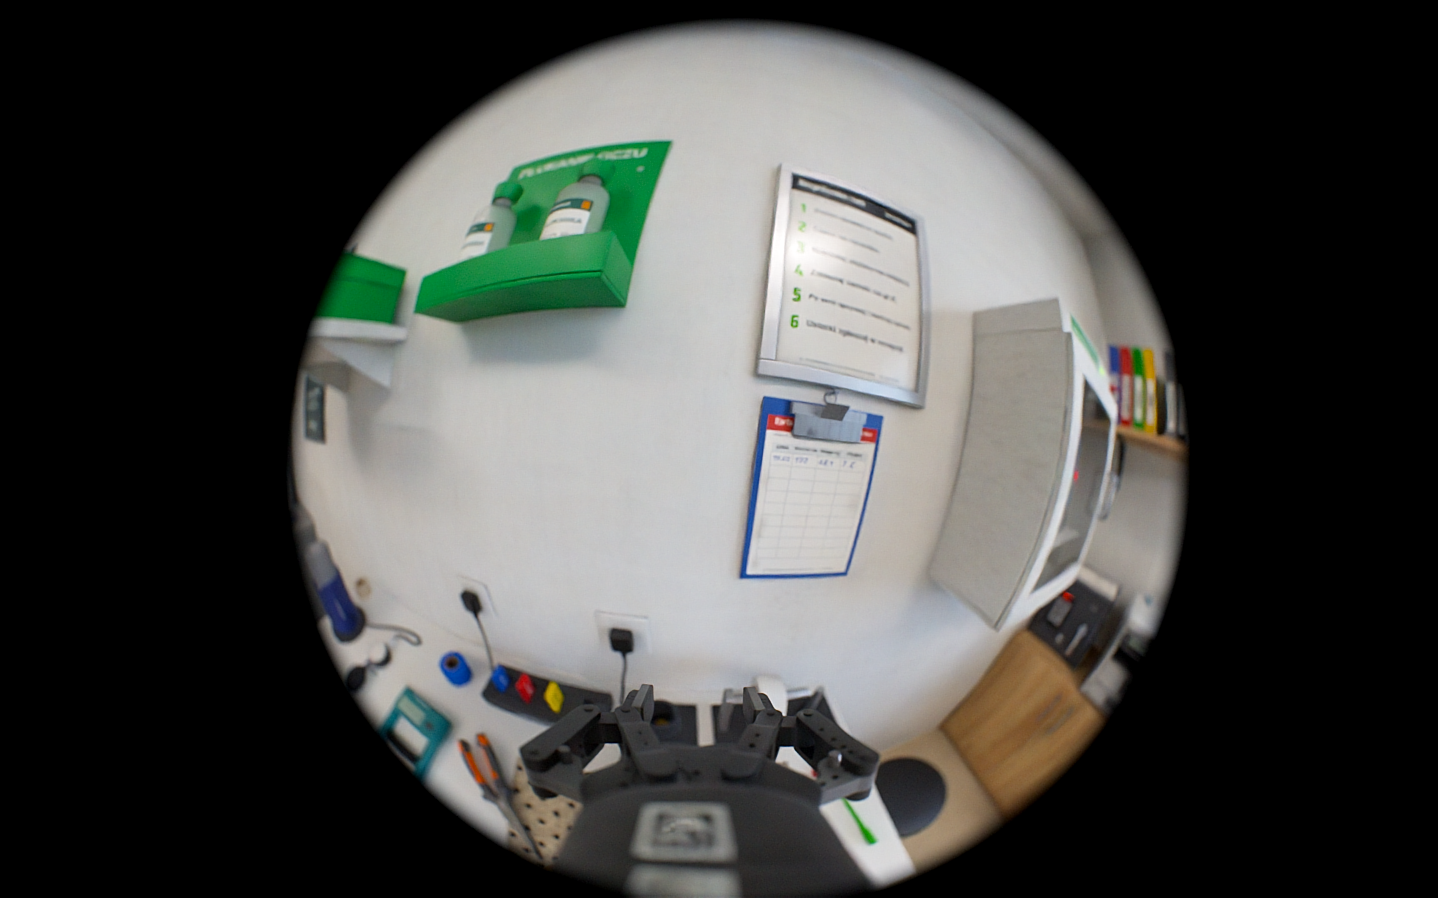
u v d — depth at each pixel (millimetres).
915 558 416
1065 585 287
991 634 579
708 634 395
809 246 281
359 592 198
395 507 271
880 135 228
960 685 653
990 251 304
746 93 186
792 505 348
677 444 325
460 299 165
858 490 356
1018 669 532
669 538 349
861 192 257
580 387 294
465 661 275
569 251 175
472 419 277
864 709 541
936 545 418
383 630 198
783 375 309
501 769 135
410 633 254
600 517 332
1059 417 196
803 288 294
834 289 298
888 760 460
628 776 51
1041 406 224
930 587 443
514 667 347
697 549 358
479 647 347
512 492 308
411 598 312
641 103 174
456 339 245
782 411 321
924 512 396
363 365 144
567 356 283
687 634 390
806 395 330
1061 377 185
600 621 358
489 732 188
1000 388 295
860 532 385
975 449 350
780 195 252
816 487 347
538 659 377
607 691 378
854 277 296
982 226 289
